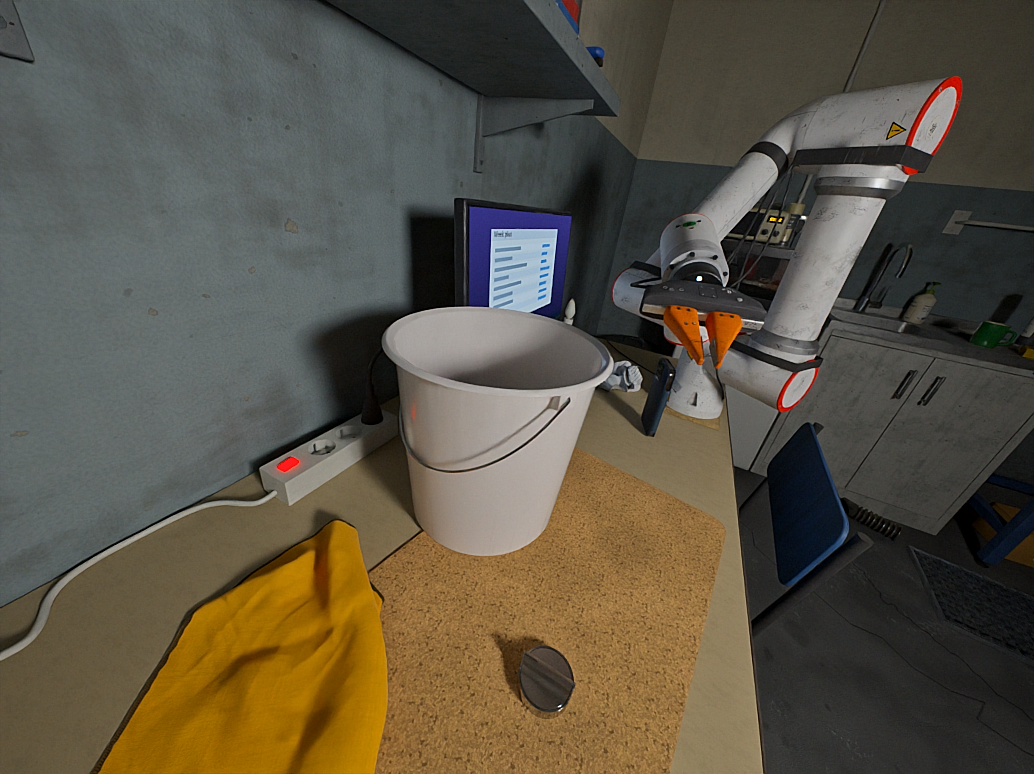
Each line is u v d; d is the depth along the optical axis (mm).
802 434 863
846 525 563
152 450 426
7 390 318
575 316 1975
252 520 474
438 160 702
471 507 417
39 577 372
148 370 401
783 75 1774
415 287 751
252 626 359
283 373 546
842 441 1747
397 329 437
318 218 522
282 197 471
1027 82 1475
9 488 336
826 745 940
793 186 1899
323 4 447
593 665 370
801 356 670
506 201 973
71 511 379
